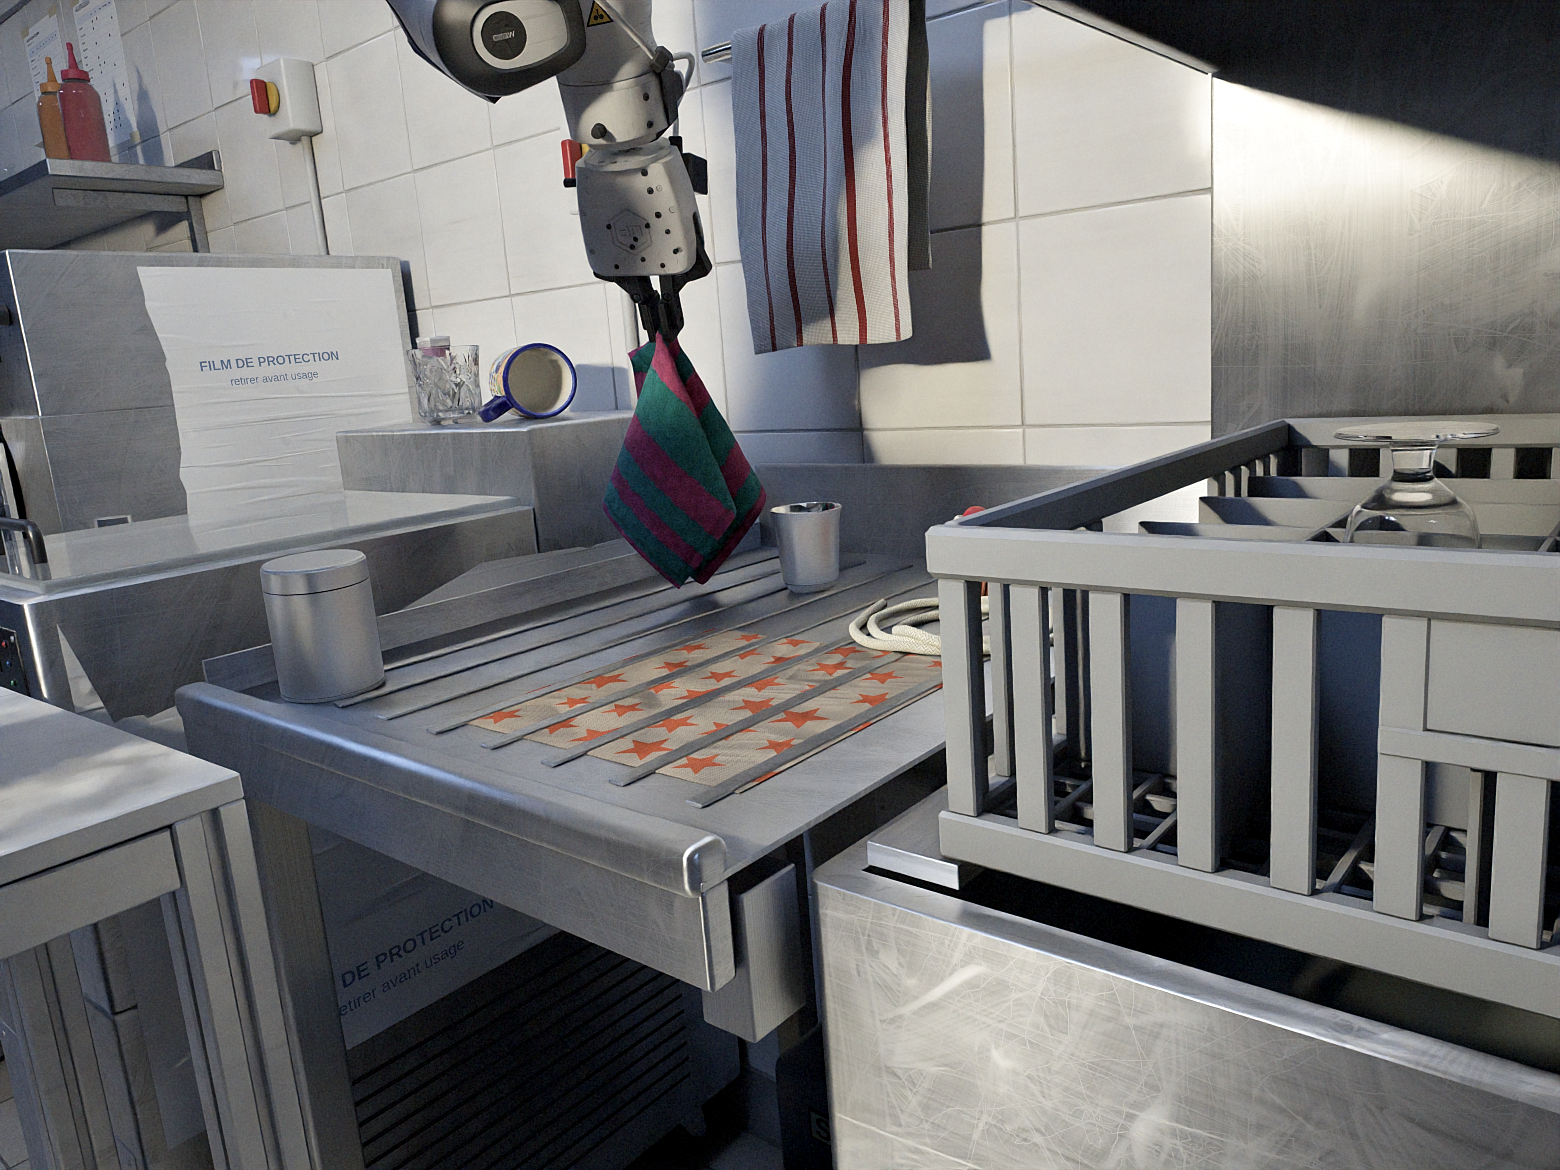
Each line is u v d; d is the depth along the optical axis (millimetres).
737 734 674
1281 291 843
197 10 2002
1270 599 381
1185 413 1015
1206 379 998
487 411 1350
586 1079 1350
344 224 1833
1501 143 739
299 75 1780
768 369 1318
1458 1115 351
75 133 1972
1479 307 765
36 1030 868
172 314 1467
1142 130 989
